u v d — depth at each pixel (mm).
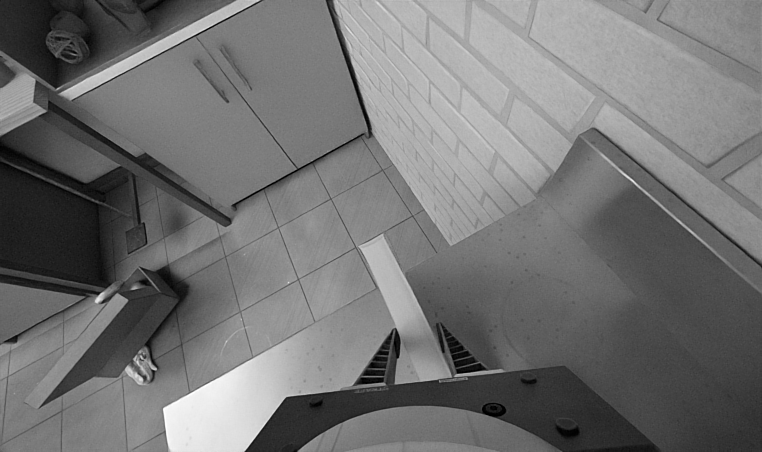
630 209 314
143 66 928
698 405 323
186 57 961
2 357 1572
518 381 125
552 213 437
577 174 359
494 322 394
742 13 190
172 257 1616
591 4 270
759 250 249
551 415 102
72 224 1658
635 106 279
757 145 217
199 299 1481
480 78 483
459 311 408
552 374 126
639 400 334
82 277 1492
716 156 241
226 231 1615
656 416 326
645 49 248
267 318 1373
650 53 246
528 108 417
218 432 406
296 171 1687
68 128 929
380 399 130
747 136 217
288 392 409
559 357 365
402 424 62
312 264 1437
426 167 1030
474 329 395
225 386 429
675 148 269
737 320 270
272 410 404
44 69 870
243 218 1628
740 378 297
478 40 439
